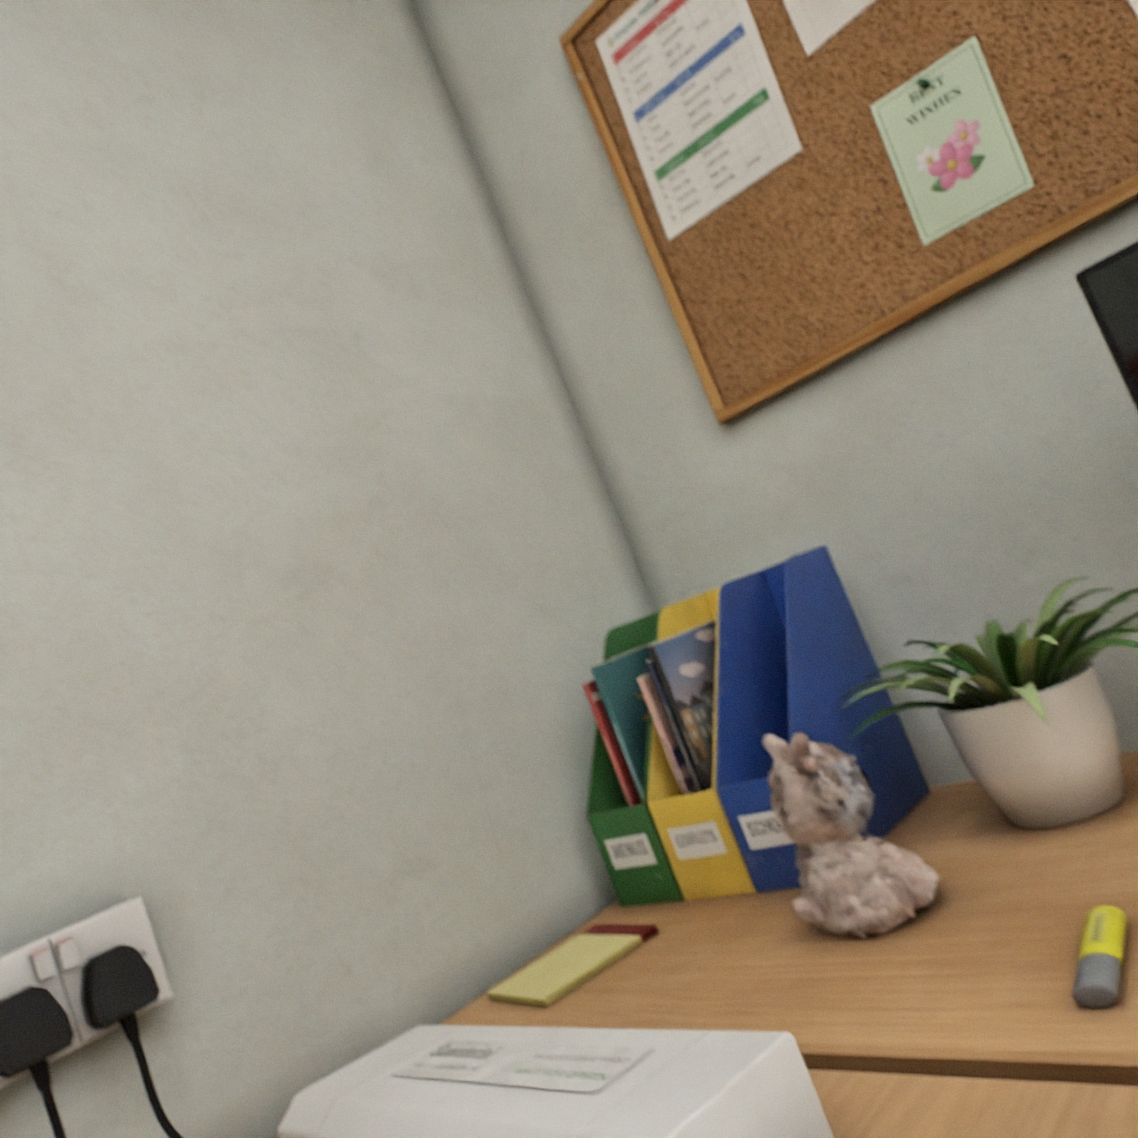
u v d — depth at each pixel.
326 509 1.068
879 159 1.049
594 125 1.292
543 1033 0.611
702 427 1.281
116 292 0.985
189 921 0.826
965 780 1.122
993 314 1.010
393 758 1.016
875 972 0.674
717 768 0.974
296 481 1.054
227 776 0.891
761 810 0.932
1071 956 0.593
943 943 0.679
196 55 1.168
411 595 1.106
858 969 0.690
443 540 1.167
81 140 1.019
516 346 1.387
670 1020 0.726
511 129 1.413
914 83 1.009
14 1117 0.700
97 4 1.094
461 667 1.119
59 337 0.928
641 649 1.154
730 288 1.202
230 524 0.982
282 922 0.879
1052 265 0.964
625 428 1.369
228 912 0.850
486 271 1.400
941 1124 0.476
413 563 1.124
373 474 1.130
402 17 1.474
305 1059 0.851
